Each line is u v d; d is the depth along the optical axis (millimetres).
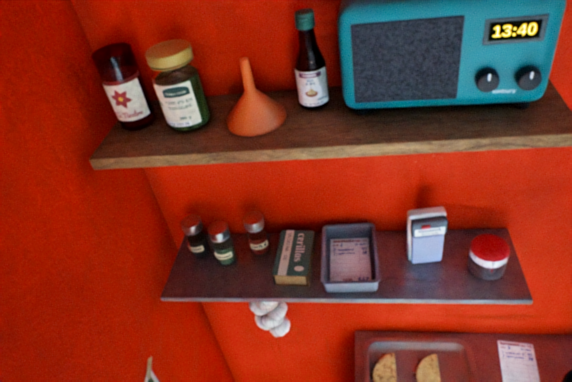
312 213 925
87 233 687
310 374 1344
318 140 622
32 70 593
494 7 523
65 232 634
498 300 770
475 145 581
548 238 895
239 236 976
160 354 905
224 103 743
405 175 837
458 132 590
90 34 728
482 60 563
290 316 1166
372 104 629
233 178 889
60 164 635
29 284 554
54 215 613
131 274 814
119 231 784
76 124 682
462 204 865
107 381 707
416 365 1065
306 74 646
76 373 631
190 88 646
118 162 668
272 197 909
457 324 1107
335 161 834
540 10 516
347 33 571
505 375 1028
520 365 1040
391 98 614
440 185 842
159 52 629
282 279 848
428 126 610
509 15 524
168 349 945
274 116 660
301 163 846
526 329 1089
